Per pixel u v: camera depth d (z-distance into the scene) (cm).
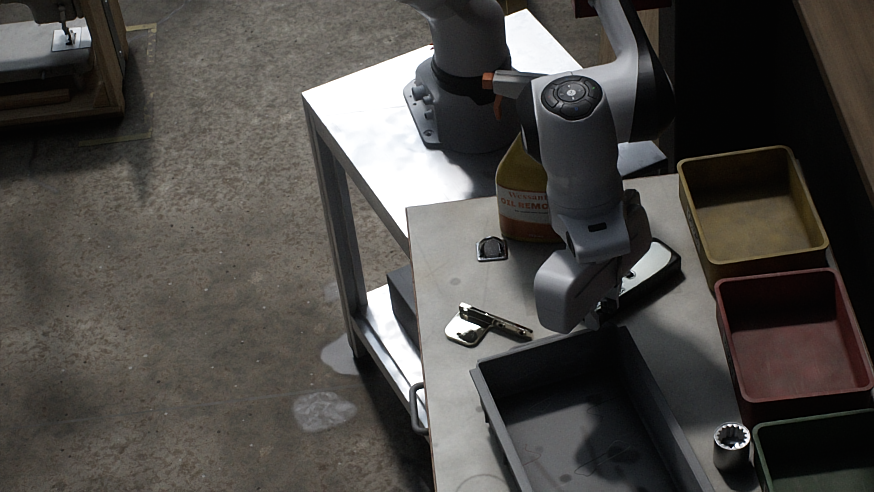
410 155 271.5
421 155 271.2
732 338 219.4
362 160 271.6
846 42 161.9
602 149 194.9
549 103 194.0
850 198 228.8
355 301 316.9
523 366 213.8
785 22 255.0
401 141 274.0
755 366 215.8
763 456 198.9
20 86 388.3
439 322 226.3
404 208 263.0
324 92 284.3
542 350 212.8
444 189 265.2
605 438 210.0
